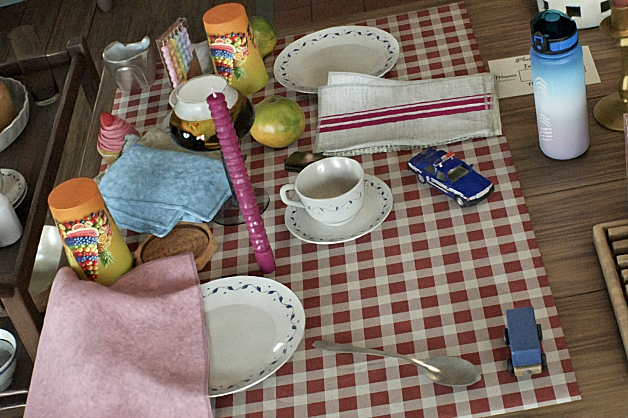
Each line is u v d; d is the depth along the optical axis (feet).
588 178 4.604
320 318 4.289
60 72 6.849
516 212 4.530
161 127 5.503
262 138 5.164
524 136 4.926
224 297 4.444
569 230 4.379
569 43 4.390
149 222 4.911
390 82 5.429
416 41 5.758
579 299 4.072
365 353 4.047
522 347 3.766
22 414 6.474
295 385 4.040
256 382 3.993
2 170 5.926
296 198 4.829
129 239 4.945
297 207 4.794
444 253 4.429
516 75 5.316
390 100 5.327
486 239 4.440
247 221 4.398
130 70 5.868
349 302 4.324
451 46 5.648
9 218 5.451
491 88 5.234
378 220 4.597
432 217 4.619
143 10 12.473
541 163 4.750
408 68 5.567
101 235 4.601
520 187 4.649
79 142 10.526
